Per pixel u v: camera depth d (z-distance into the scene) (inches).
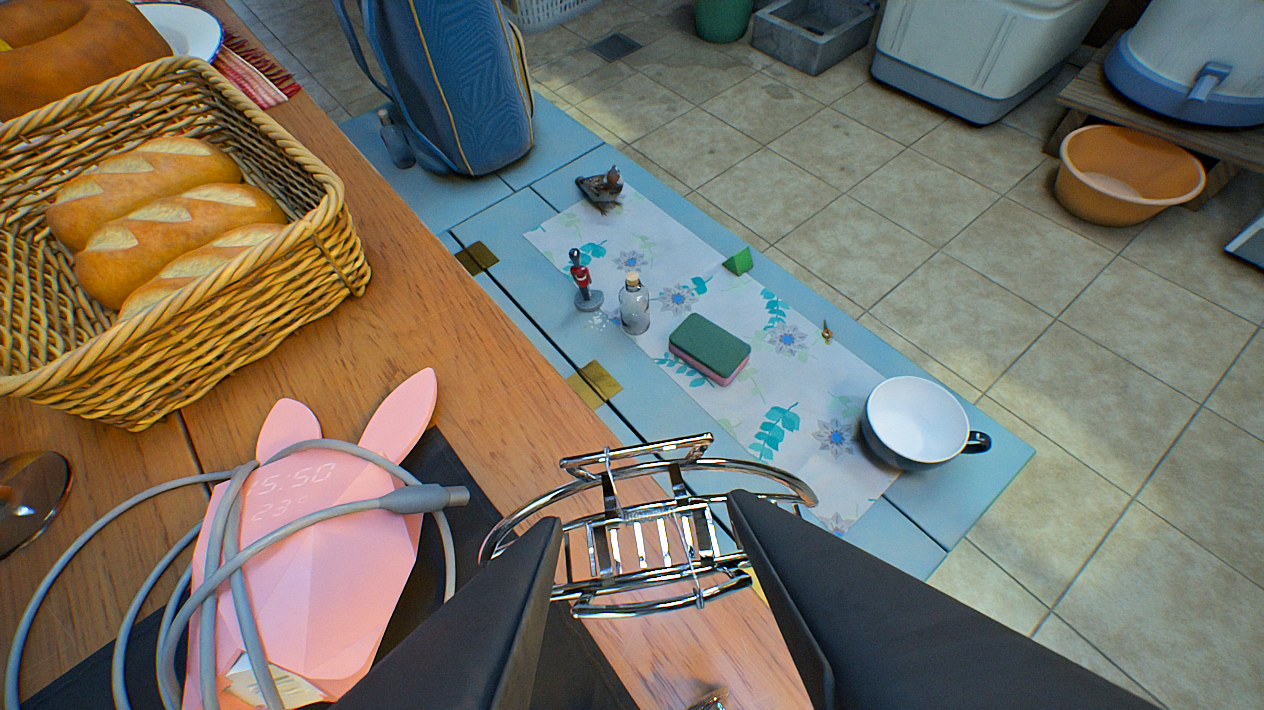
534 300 31.03
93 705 10.24
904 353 48.49
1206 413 43.64
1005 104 62.02
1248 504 39.58
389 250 16.66
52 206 17.25
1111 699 2.32
